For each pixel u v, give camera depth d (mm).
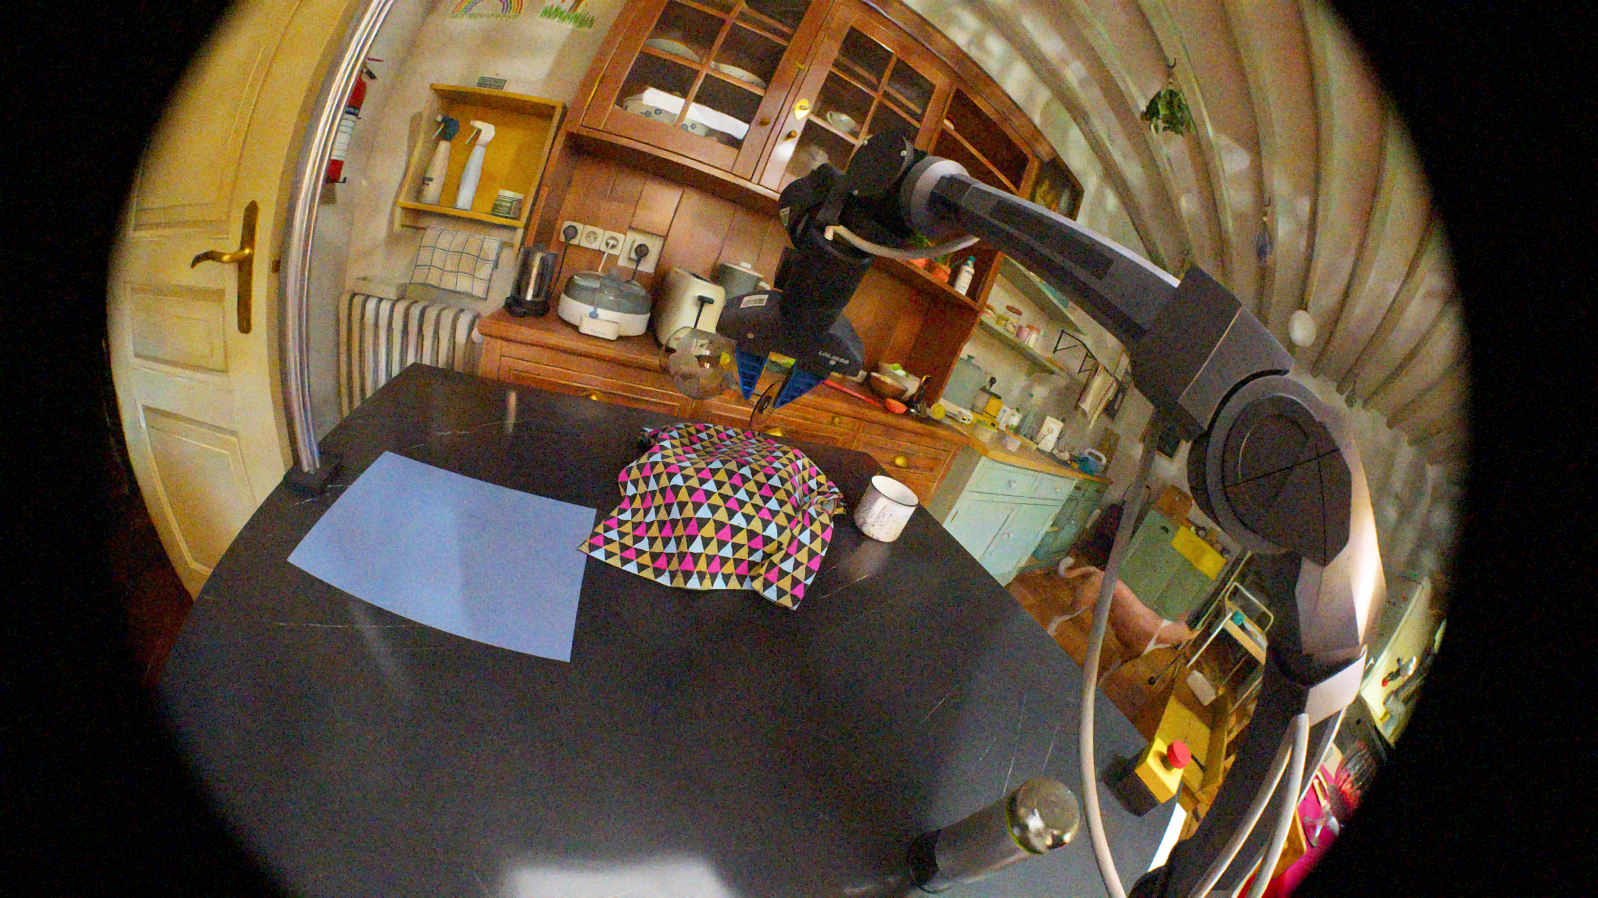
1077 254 134
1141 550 2431
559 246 1013
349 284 748
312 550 169
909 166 210
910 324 1607
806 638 370
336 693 103
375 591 191
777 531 414
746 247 1233
